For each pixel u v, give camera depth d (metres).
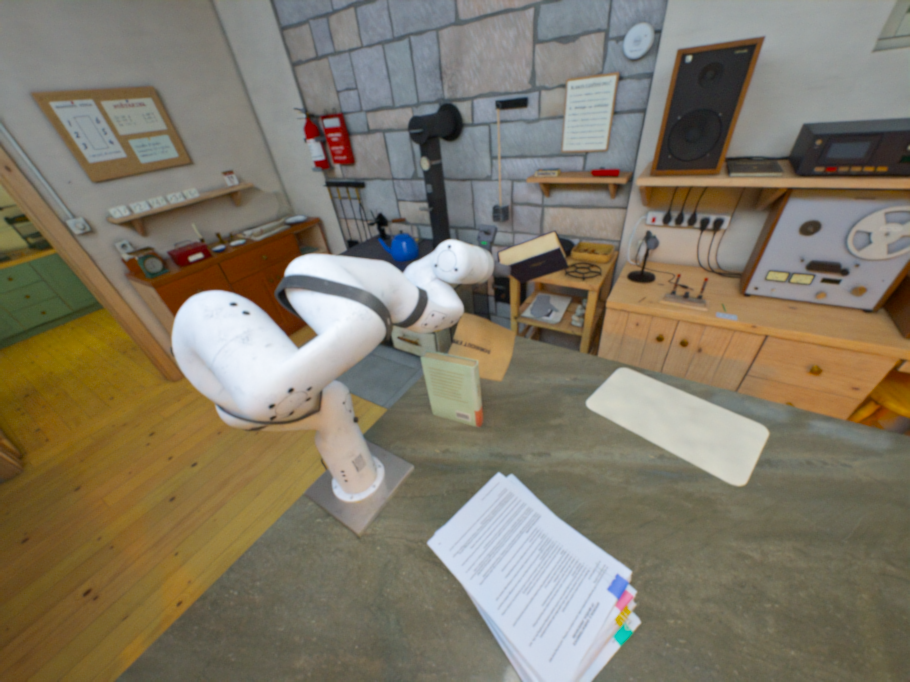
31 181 1.896
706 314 1.400
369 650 0.586
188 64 2.328
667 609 0.587
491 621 0.569
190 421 2.338
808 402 1.382
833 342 1.216
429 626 0.604
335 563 0.705
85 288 3.882
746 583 0.604
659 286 1.618
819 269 1.284
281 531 0.772
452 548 0.646
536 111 1.738
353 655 0.583
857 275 1.258
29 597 1.531
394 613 0.625
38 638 1.399
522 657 0.517
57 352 3.329
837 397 1.319
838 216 1.198
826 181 1.083
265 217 3.009
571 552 0.610
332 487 0.828
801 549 0.636
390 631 0.604
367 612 0.631
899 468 0.735
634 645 0.555
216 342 0.357
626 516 0.717
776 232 1.308
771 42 1.222
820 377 1.311
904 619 0.545
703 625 0.565
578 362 1.119
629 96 1.508
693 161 1.261
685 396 0.954
